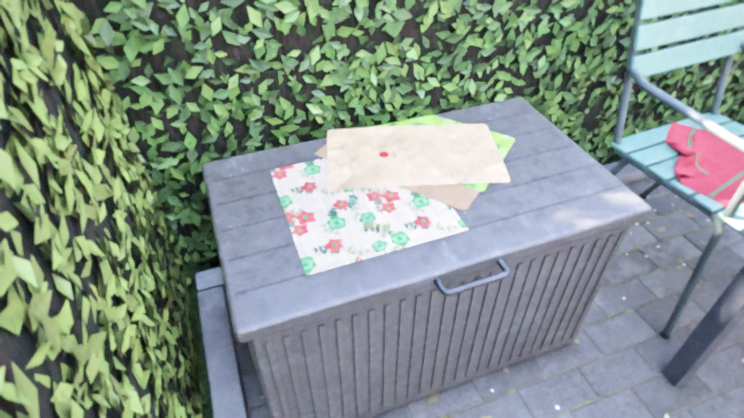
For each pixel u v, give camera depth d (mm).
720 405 1327
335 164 1181
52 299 566
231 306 881
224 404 1263
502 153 1218
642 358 1434
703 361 1295
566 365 1412
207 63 1212
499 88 1602
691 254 1729
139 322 868
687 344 1285
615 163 2017
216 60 1217
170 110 1254
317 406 1126
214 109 1289
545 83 1662
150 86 1201
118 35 1095
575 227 1030
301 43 1267
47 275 569
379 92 1444
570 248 1086
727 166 1368
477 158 1201
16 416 432
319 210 1065
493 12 1413
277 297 894
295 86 1325
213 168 1176
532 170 1172
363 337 1016
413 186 1123
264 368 959
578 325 1366
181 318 1333
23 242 530
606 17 1575
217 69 1232
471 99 1591
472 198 1094
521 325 1239
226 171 1168
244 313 869
